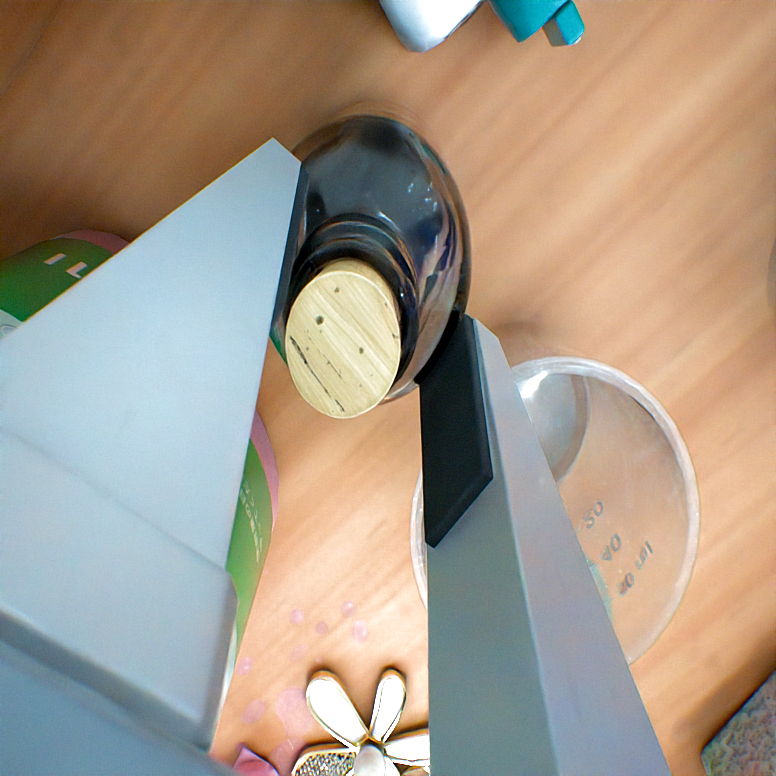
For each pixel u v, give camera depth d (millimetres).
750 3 166
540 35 172
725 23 168
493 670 80
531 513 93
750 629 210
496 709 77
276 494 199
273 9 175
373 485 207
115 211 191
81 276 158
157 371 62
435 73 176
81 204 191
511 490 93
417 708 226
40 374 53
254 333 75
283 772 237
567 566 91
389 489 207
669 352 190
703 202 179
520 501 93
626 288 186
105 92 183
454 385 114
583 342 191
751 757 204
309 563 215
